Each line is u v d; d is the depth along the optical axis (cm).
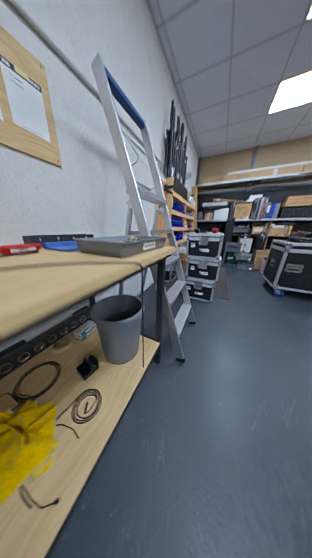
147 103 138.5
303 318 142.2
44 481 38.4
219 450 56.9
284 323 134.3
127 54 106.8
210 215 371.4
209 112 225.6
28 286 21.3
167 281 232.8
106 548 39.3
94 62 62.8
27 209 67.9
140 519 43.3
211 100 204.5
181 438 60.0
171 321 86.7
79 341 85.7
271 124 249.9
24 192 65.9
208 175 376.4
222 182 336.8
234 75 170.9
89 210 99.0
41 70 63.5
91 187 97.4
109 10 88.6
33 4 58.7
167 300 83.4
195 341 111.7
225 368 90.4
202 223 411.7
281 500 46.5
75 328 88.6
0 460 41.1
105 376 65.7
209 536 41.0
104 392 59.3
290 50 146.4
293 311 154.2
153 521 43.0
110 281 28.8
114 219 123.1
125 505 45.4
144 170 152.7
